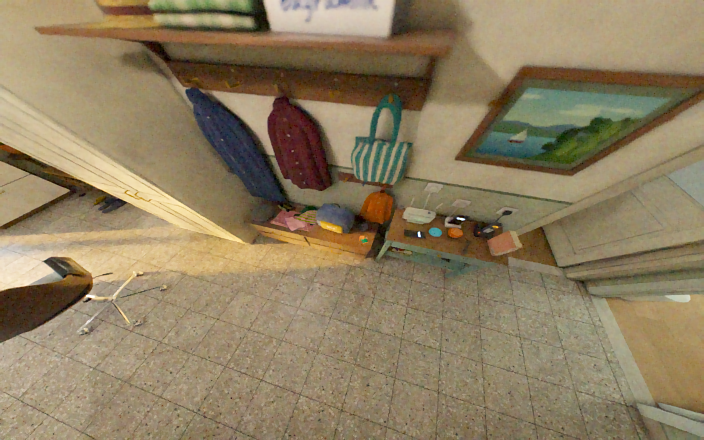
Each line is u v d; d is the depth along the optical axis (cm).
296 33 46.3
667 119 57.7
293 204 183.5
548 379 133.0
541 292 171.8
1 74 56.1
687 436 104.9
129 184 110.4
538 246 203.1
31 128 75.1
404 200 134.3
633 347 145.2
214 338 148.3
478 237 125.4
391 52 38.9
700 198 117.4
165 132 98.6
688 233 116.6
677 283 125.8
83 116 72.6
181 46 76.8
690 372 135.7
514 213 117.0
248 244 203.8
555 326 154.2
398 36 43.5
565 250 185.1
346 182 132.5
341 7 40.6
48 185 231.7
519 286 175.2
